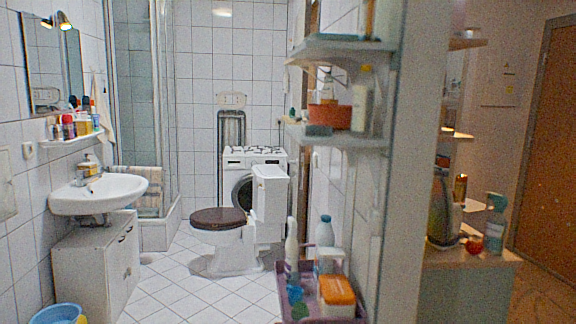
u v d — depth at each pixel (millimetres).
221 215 2797
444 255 1306
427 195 1065
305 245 1542
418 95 998
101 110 2517
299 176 2235
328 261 1427
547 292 2719
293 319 1227
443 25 965
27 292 1808
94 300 2064
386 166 1067
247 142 3838
